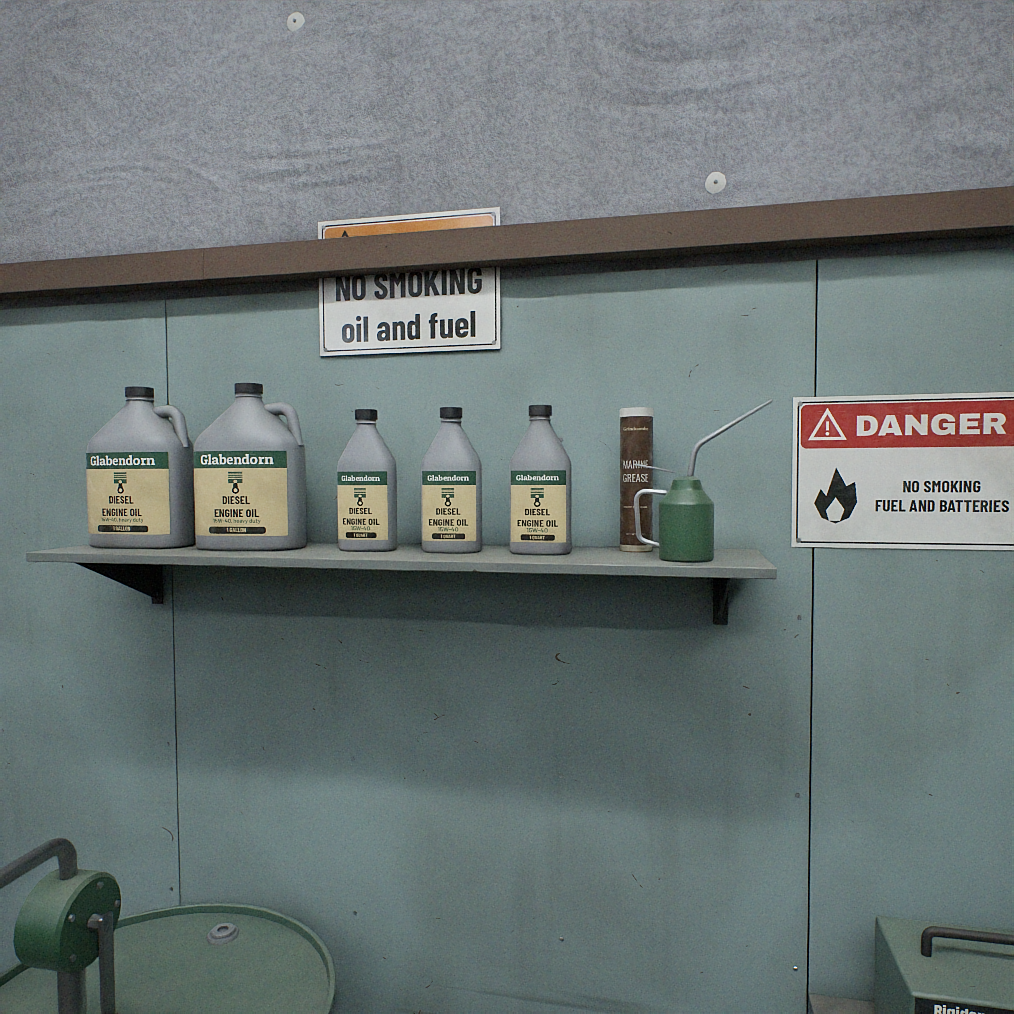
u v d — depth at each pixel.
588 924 1.391
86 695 1.603
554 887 1.402
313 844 1.504
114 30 1.526
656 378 1.322
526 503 1.214
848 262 1.248
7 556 1.630
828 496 1.269
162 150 1.515
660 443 1.326
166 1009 1.189
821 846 1.297
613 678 1.361
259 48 1.472
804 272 1.263
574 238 1.292
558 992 1.409
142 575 1.501
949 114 1.210
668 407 1.320
